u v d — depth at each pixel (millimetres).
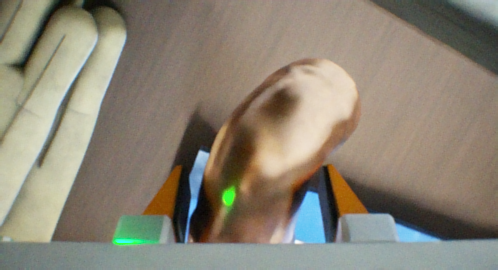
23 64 234
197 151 262
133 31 251
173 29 251
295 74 150
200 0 249
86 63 242
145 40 251
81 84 243
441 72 259
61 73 227
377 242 107
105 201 265
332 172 148
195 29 252
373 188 269
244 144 131
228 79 256
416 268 99
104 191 264
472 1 277
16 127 232
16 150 237
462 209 273
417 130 264
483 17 292
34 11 225
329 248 104
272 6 251
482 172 269
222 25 252
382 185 269
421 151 266
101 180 263
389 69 258
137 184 264
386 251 103
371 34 255
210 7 250
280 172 130
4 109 229
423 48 257
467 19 310
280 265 101
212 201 135
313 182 267
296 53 255
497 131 266
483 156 268
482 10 282
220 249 105
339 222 125
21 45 227
